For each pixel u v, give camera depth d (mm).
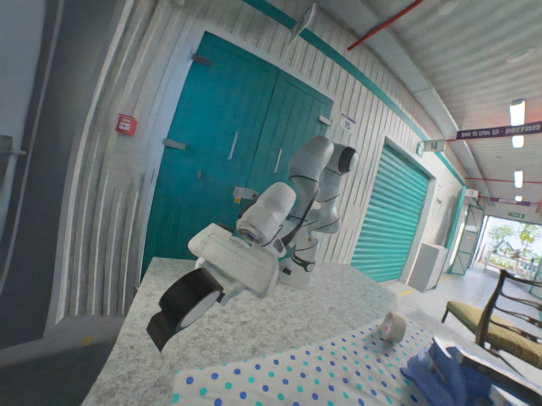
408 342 506
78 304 827
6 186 565
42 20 553
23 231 619
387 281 2623
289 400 284
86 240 821
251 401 269
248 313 524
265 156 1236
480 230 5388
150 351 307
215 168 1094
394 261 2608
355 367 388
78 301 826
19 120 554
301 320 548
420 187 2643
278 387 308
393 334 479
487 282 3895
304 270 764
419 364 372
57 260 695
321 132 1415
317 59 1297
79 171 768
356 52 1476
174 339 356
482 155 2646
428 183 2752
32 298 661
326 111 1407
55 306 729
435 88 1698
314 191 523
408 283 2758
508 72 1208
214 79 1006
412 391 337
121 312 939
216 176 1105
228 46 999
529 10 897
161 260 666
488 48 1094
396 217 2419
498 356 1215
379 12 1131
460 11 949
